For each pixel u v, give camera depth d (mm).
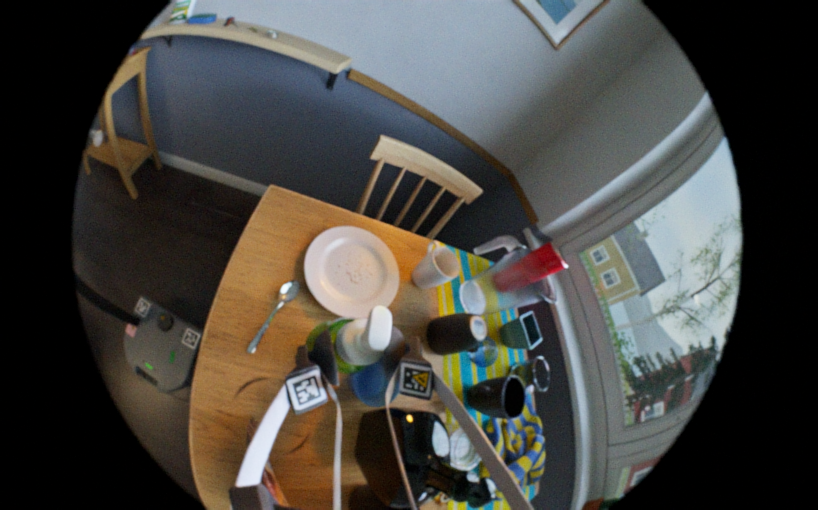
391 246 462
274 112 686
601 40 368
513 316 581
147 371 288
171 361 377
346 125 778
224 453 118
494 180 1039
